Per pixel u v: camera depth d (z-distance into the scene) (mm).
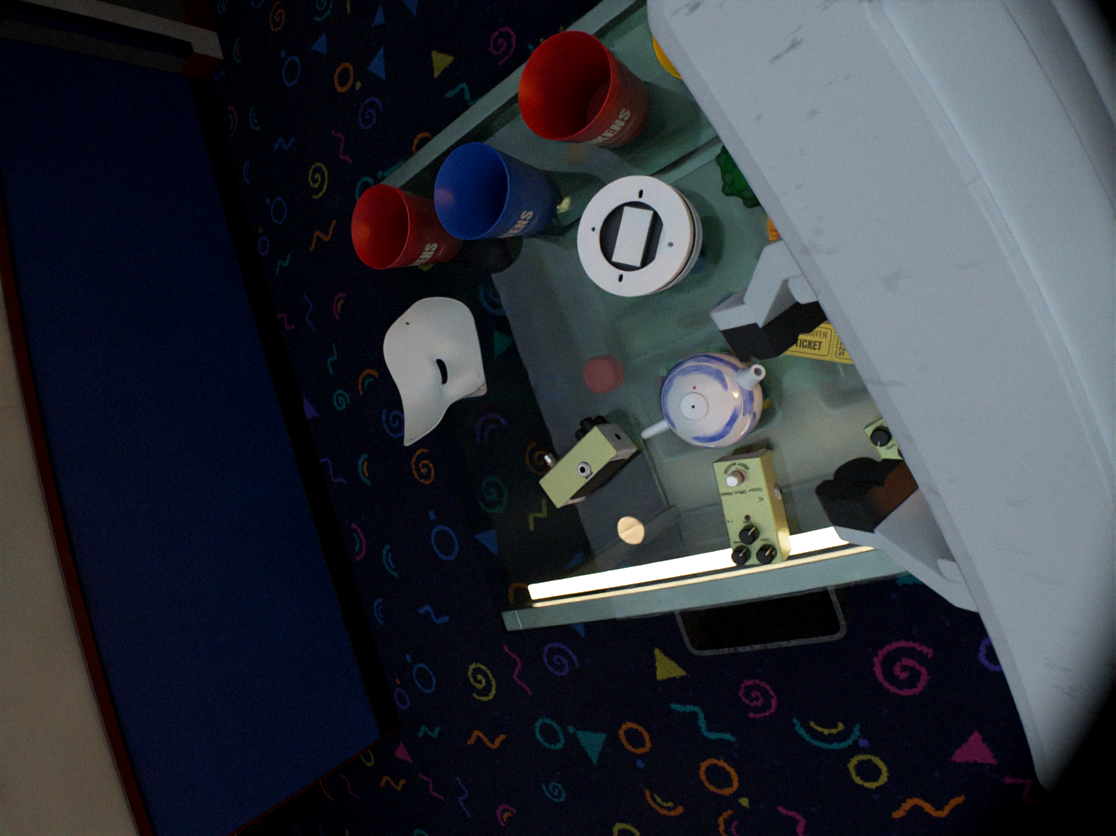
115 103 2411
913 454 108
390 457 2216
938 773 1194
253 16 2543
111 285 2150
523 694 1918
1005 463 91
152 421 2085
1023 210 72
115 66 2469
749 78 97
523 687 1916
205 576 2020
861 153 87
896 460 149
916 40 73
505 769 1989
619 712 1705
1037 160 67
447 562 2080
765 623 1225
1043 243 72
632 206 572
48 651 1637
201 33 2668
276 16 2443
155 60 2568
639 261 572
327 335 2386
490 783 2037
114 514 1895
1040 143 66
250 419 2343
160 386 2148
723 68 100
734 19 93
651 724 1644
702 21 98
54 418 1870
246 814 1817
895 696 1255
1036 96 64
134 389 2080
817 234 102
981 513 100
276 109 2482
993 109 69
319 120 2318
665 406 546
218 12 2713
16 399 1816
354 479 2352
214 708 1881
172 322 2264
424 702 2208
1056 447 81
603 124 539
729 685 1500
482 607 1998
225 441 2243
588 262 602
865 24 76
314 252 2396
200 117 2683
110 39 2368
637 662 1660
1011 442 88
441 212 646
